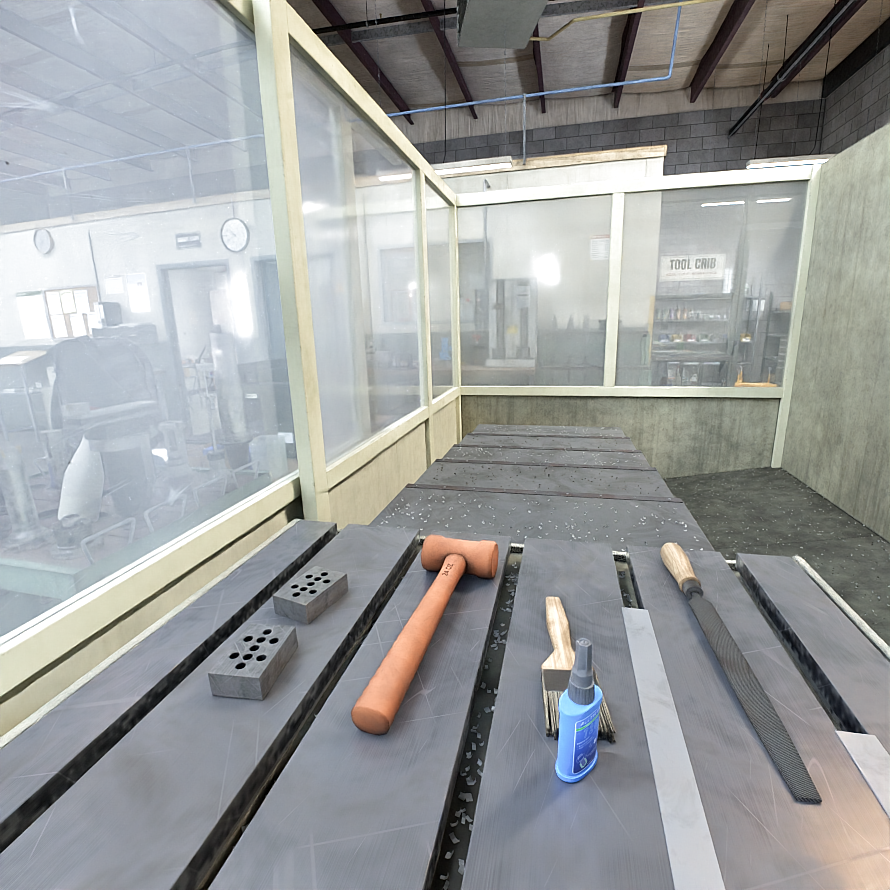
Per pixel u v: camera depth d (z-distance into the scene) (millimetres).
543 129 8273
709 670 442
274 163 1043
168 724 399
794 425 2453
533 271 4507
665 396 2666
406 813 320
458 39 3936
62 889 274
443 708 410
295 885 278
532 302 4272
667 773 340
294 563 684
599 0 5355
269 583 625
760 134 7522
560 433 2064
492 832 306
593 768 349
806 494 2216
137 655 487
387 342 5034
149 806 327
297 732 433
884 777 326
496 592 587
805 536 1865
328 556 693
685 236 8148
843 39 6057
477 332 4778
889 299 1734
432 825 312
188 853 296
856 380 1930
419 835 305
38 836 305
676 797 322
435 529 1046
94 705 420
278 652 453
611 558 661
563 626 502
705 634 480
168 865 289
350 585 613
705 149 7763
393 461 1868
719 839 295
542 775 345
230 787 341
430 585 608
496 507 1159
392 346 5031
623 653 471
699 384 4942
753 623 508
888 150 1738
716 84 7420
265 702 422
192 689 439
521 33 3820
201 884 311
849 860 277
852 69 6367
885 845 284
